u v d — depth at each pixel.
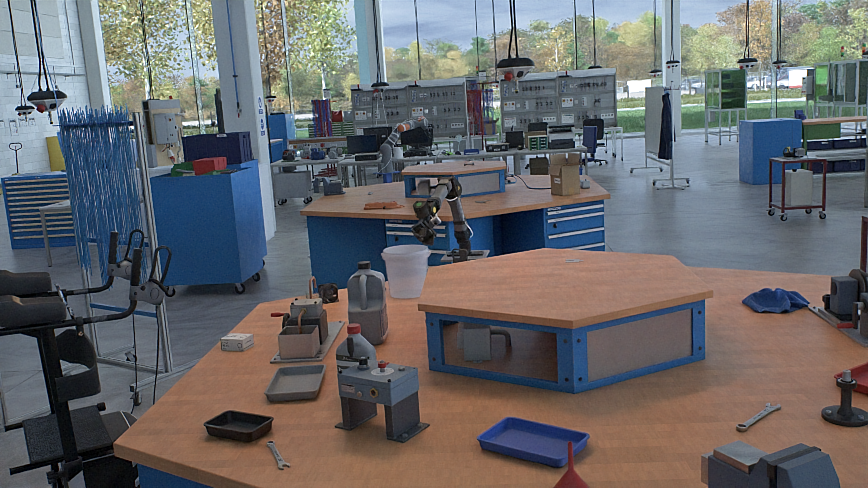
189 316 6.899
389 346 2.833
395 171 12.750
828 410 2.020
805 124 12.596
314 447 2.044
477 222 6.163
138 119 4.750
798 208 9.488
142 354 5.899
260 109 10.783
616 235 9.319
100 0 35.718
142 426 2.253
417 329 3.017
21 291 2.974
